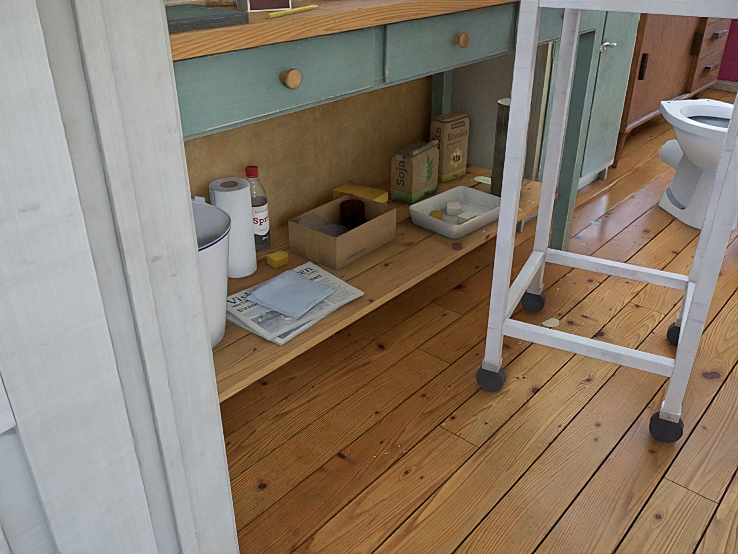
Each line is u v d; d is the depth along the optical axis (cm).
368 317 195.7
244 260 166.3
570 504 135.2
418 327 191.2
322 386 167.4
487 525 129.8
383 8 116.9
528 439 151.0
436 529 129.0
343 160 218.5
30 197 59.7
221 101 100.1
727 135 154.9
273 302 152.8
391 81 128.9
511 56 224.4
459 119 220.9
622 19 249.6
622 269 180.2
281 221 205.5
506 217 143.0
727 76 437.9
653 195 280.7
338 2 119.7
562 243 225.6
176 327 83.6
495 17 149.1
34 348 64.6
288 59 107.4
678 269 223.0
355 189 204.6
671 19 293.0
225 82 99.6
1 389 63.4
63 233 63.1
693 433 153.1
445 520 130.9
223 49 94.5
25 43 55.3
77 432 71.4
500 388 163.9
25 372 64.7
